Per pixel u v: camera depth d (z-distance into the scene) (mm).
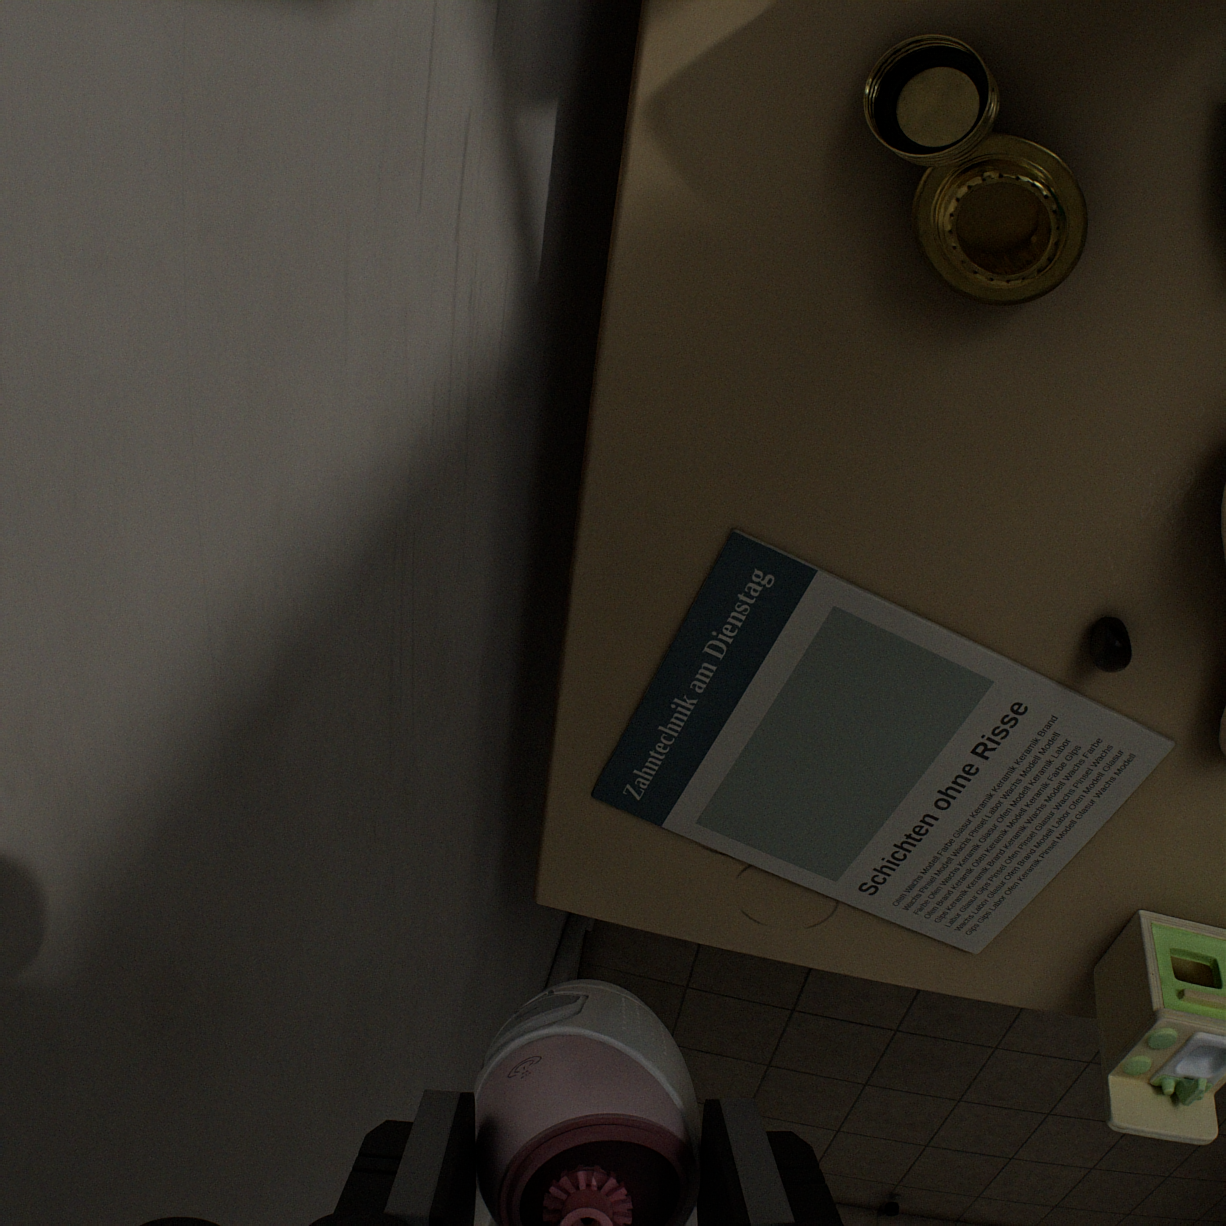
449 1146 126
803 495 541
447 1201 113
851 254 470
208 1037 325
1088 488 503
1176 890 630
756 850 676
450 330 422
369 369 349
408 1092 664
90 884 238
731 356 510
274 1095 400
